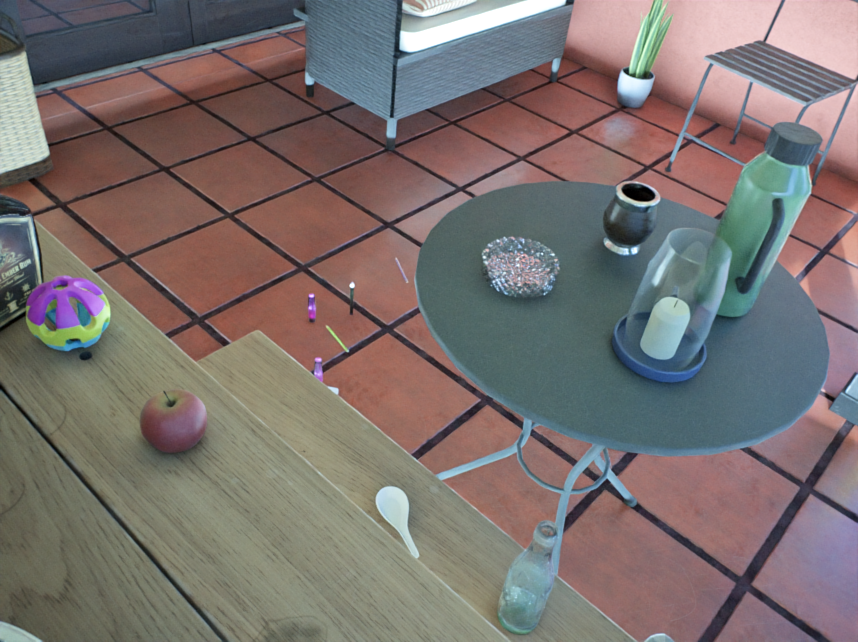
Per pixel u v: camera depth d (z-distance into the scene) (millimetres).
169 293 2067
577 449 1809
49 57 2830
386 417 1816
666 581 1567
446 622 650
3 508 684
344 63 2729
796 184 954
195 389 816
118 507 697
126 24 2989
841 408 1984
